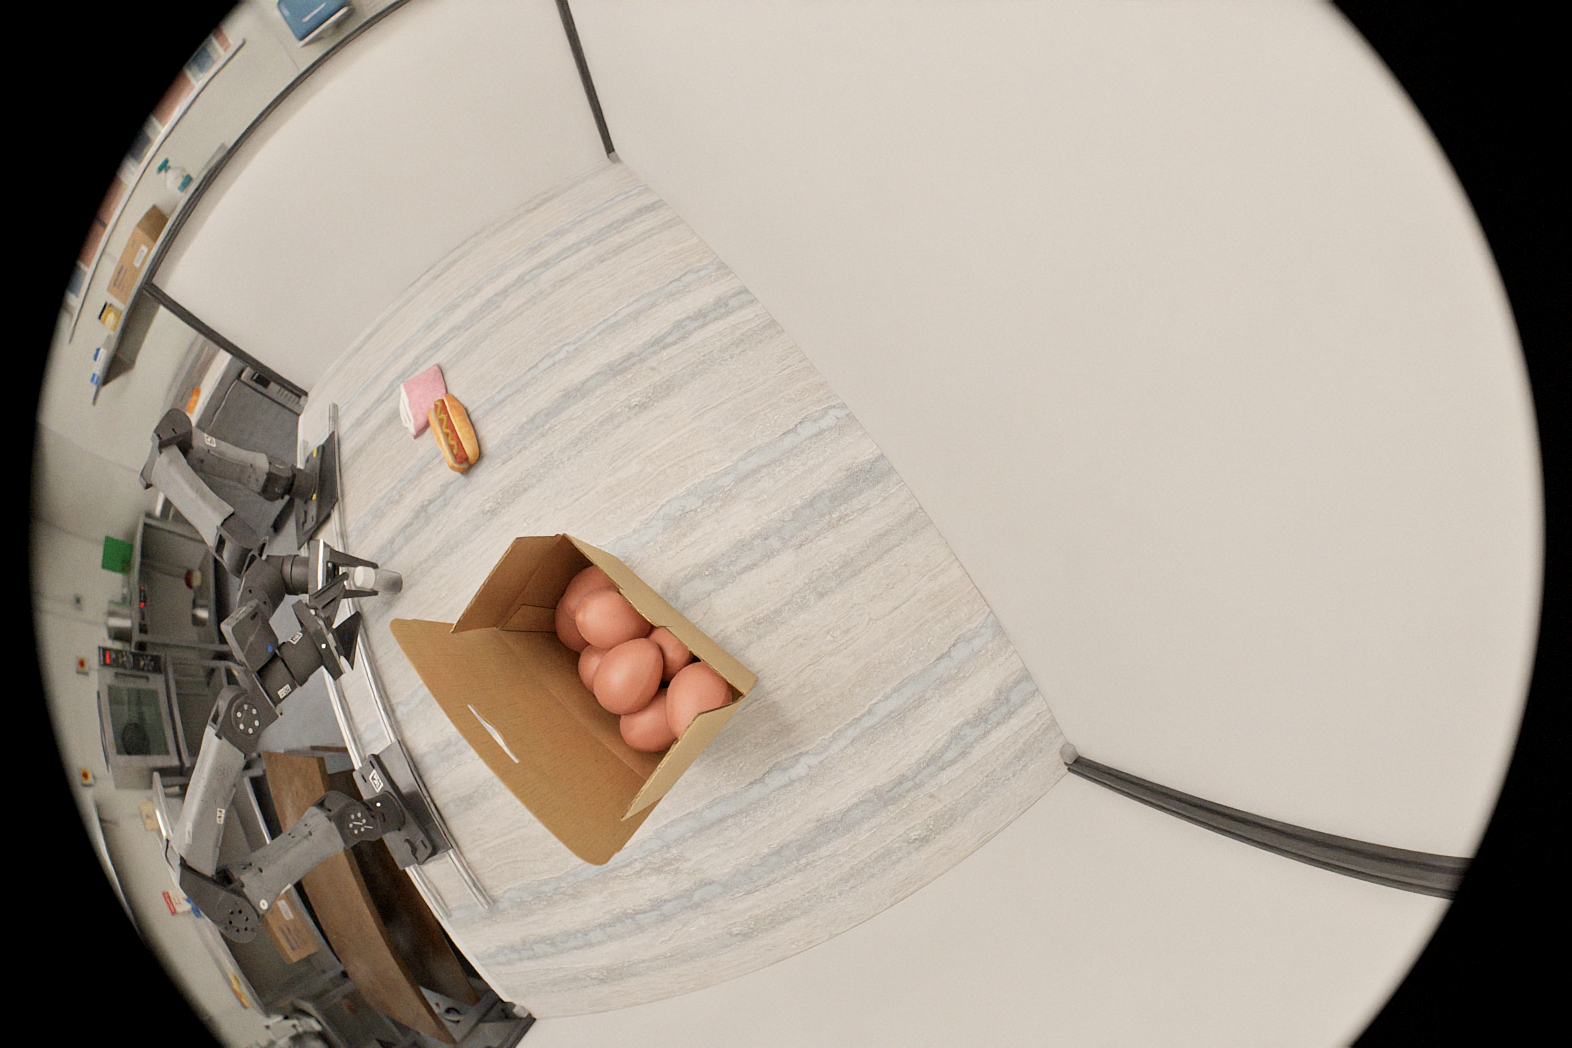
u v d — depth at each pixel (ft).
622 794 0.950
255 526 3.576
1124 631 0.913
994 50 0.338
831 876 1.421
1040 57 0.295
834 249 1.161
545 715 1.018
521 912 1.331
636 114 1.588
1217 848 0.574
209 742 0.402
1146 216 0.365
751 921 1.370
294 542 4.254
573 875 1.403
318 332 1.772
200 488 0.662
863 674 1.608
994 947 0.860
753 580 1.691
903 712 1.573
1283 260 0.208
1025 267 0.644
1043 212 0.524
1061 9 0.197
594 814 0.785
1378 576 0.200
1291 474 0.338
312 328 1.701
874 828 1.468
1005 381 0.900
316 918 2.553
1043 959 0.694
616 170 2.333
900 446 1.611
